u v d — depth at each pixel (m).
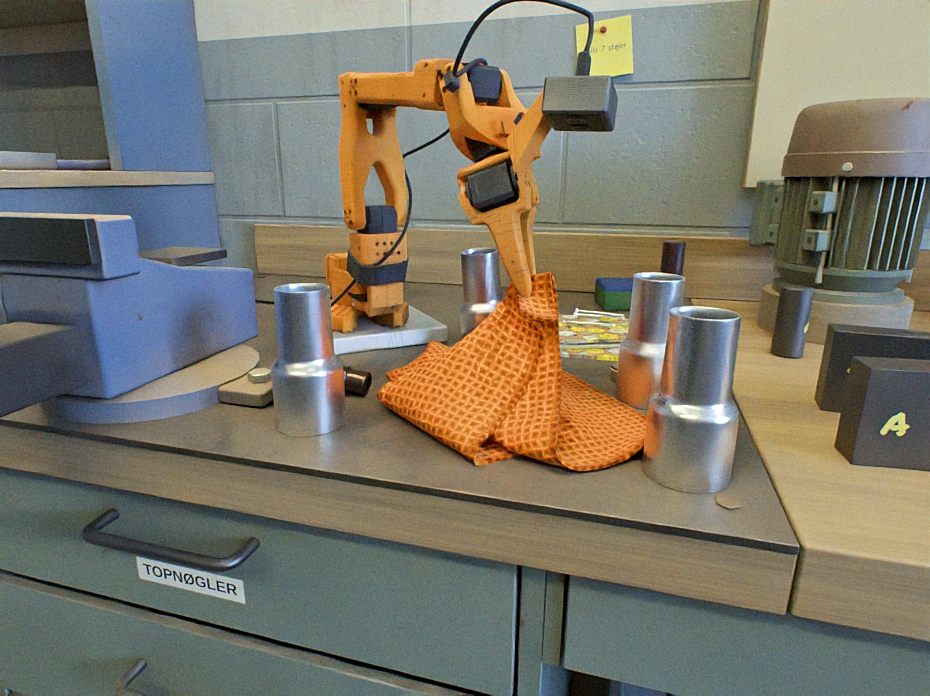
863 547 0.283
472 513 0.336
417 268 0.968
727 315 0.333
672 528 0.301
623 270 0.873
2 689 0.628
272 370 0.402
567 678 0.860
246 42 0.972
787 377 0.521
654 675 0.382
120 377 0.412
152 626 0.518
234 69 0.991
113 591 0.521
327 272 0.663
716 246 0.827
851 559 0.280
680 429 0.324
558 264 0.899
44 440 0.426
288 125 0.990
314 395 0.395
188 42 0.974
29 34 1.092
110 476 0.416
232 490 0.385
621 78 0.825
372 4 0.897
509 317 0.427
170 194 0.963
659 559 0.310
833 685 0.348
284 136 0.998
